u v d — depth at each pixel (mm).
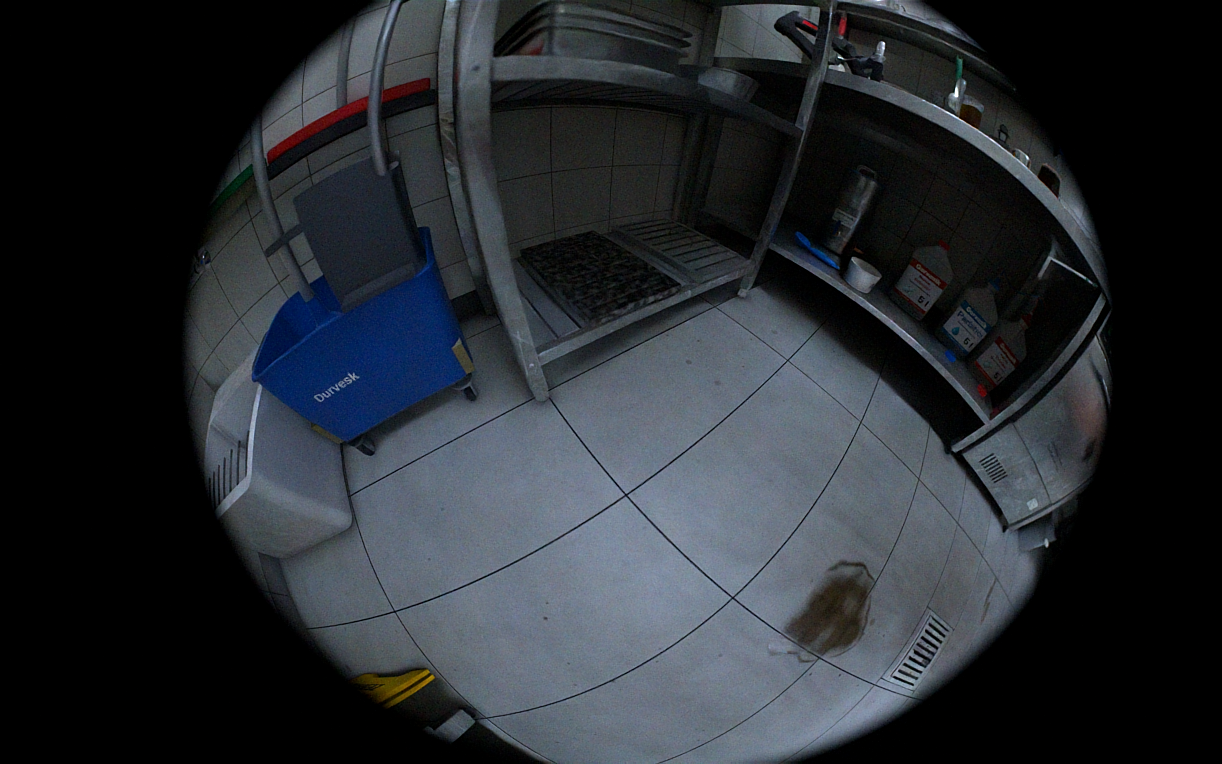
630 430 560
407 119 256
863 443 570
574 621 279
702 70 342
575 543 387
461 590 271
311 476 216
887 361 817
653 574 361
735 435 573
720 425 588
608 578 348
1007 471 288
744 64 448
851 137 754
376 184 185
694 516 444
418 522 338
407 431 464
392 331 315
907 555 331
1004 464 305
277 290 215
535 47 160
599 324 545
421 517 348
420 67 171
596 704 140
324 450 301
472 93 133
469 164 192
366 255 235
